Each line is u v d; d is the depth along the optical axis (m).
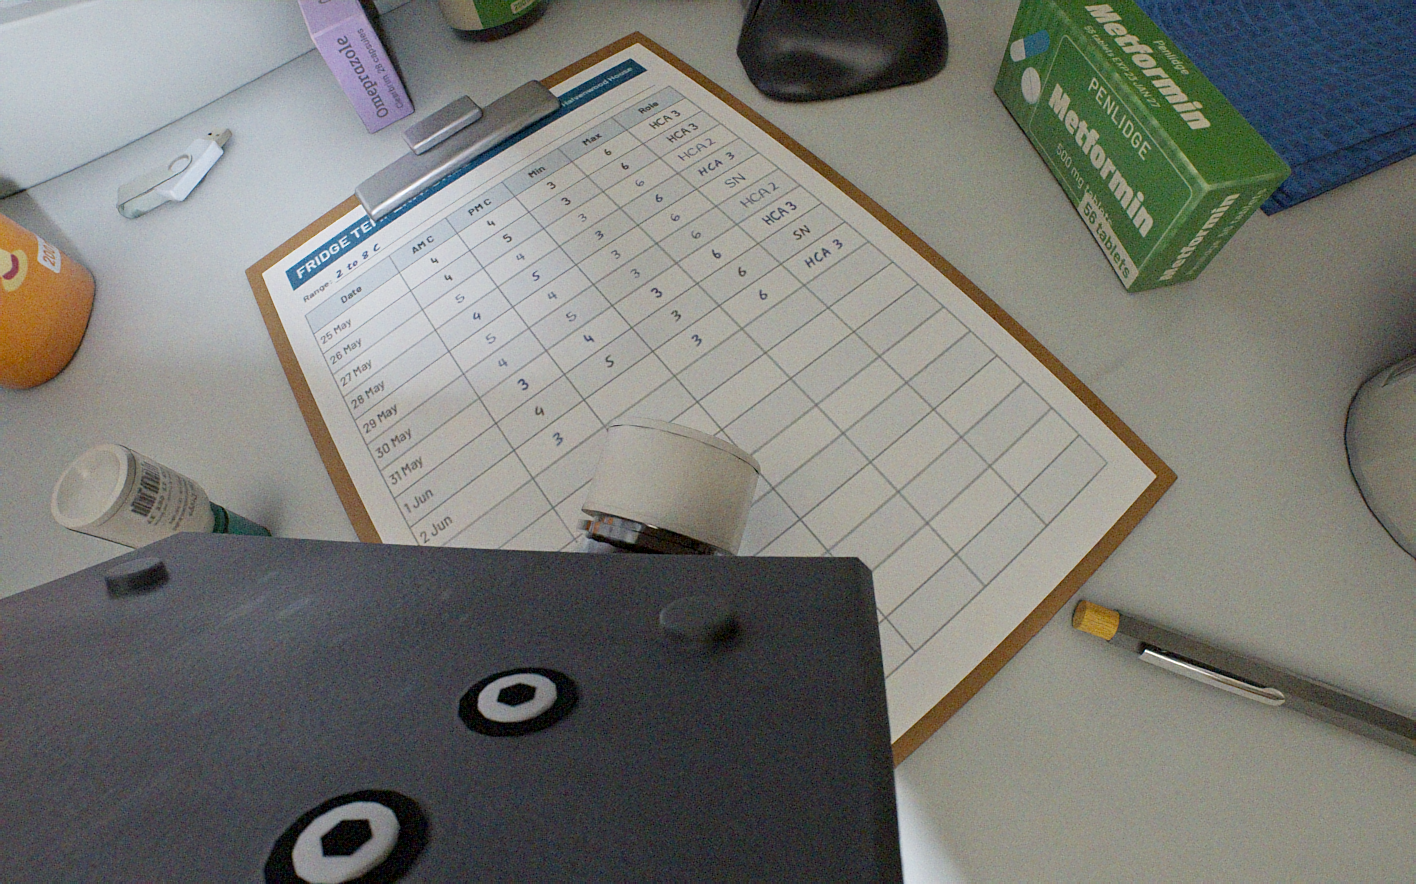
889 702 0.173
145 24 0.290
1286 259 0.225
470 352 0.231
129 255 0.284
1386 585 0.174
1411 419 0.172
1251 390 0.204
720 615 0.050
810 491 0.200
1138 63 0.197
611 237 0.247
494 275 0.245
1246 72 0.256
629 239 0.245
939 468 0.199
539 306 0.236
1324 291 0.218
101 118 0.308
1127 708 0.169
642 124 0.272
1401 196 0.233
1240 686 0.158
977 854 0.158
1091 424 0.200
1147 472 0.192
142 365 0.253
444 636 0.052
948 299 0.223
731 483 0.124
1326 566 0.178
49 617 0.056
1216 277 0.224
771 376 0.217
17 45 0.275
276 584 0.063
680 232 0.245
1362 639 0.169
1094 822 0.158
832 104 0.275
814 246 0.237
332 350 0.238
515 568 0.066
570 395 0.220
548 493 0.207
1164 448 0.199
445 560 0.069
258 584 0.063
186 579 0.065
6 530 0.225
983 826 0.161
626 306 0.233
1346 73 0.251
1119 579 0.184
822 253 0.235
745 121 0.268
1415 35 0.258
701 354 0.222
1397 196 0.234
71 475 0.152
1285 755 0.159
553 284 0.240
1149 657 0.166
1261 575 0.179
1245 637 0.173
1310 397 0.201
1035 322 0.222
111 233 0.293
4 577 0.217
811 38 0.268
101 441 0.239
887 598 0.185
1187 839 0.153
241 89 0.334
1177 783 0.159
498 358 0.229
